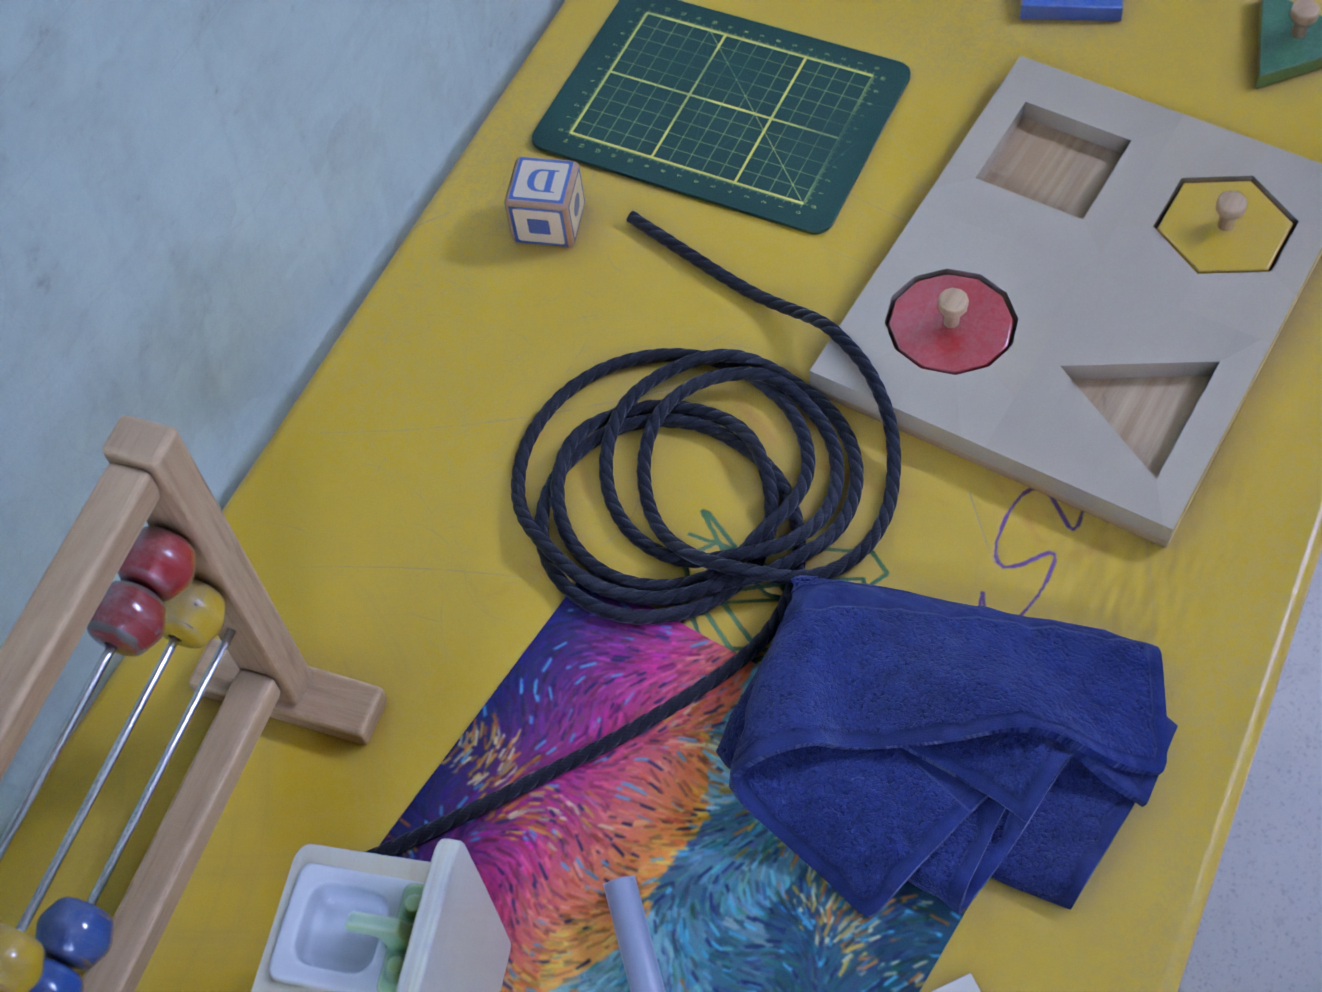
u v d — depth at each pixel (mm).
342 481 891
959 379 873
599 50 1027
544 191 934
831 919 756
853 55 1010
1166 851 762
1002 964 742
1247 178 928
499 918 728
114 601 655
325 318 962
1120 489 835
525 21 1064
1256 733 789
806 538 841
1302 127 963
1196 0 1017
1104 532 844
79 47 707
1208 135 941
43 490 782
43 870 795
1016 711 756
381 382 920
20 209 707
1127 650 796
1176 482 834
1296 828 1298
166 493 654
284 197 883
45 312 743
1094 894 755
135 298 797
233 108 818
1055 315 889
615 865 775
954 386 871
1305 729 1337
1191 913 749
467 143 1048
